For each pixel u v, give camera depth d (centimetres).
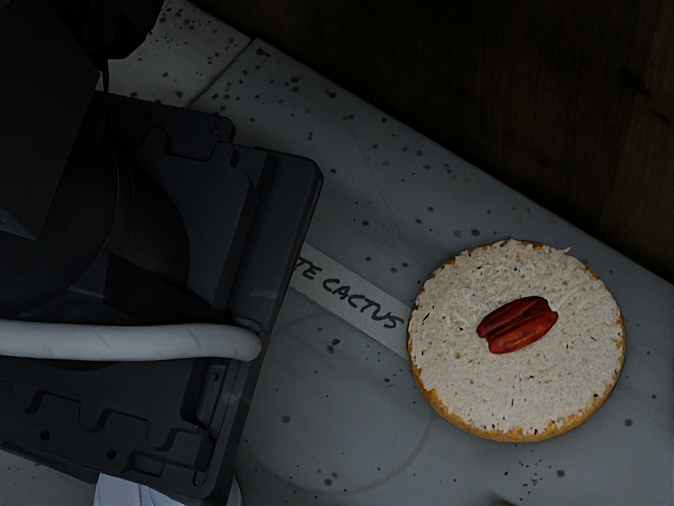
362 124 60.7
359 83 61.2
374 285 57.4
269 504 53.2
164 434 40.8
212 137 43.6
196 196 42.5
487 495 53.8
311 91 61.3
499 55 54.0
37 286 35.0
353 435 54.6
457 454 54.5
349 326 56.6
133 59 62.1
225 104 60.8
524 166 58.7
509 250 56.9
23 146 28.3
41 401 41.9
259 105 60.9
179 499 44.4
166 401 41.0
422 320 55.3
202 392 42.7
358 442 54.5
